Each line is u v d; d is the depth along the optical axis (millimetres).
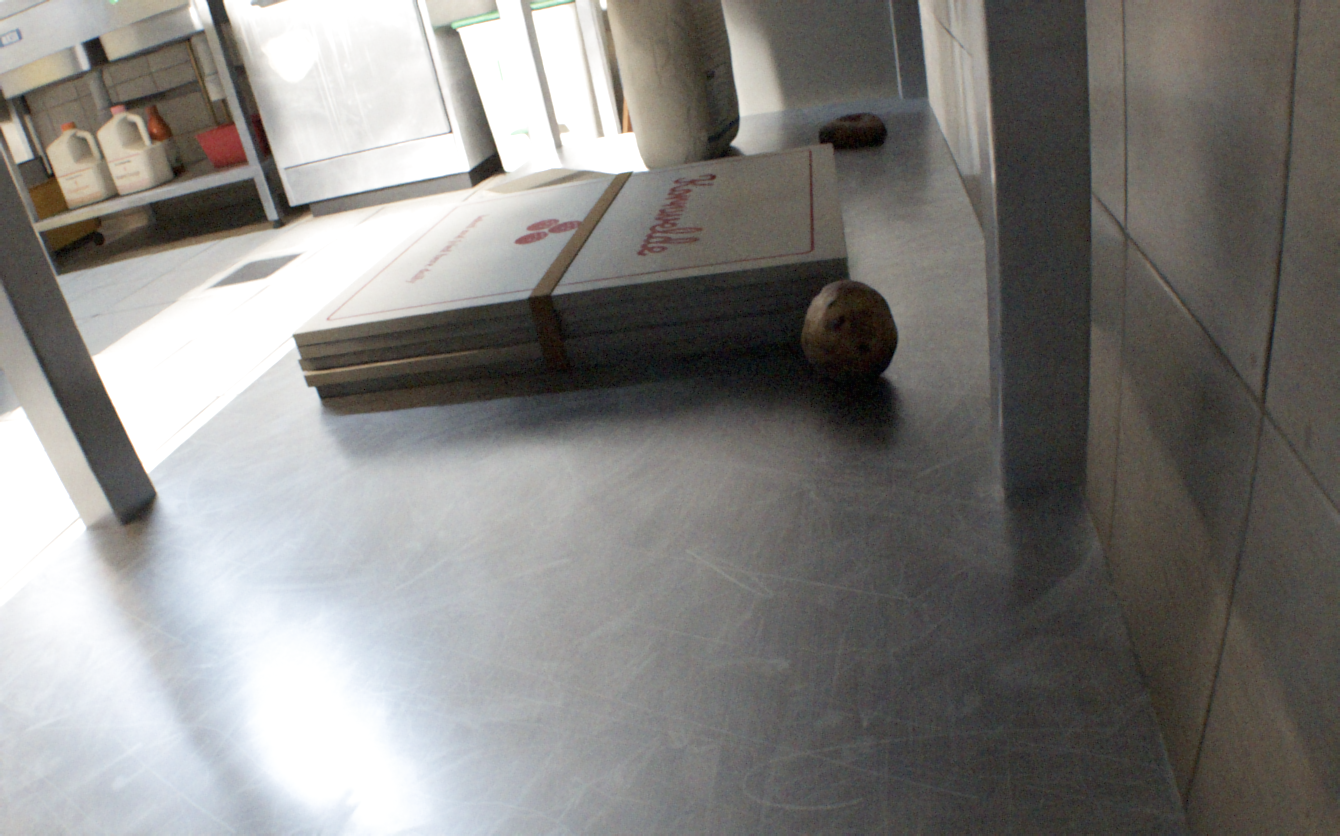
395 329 635
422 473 537
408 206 2464
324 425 631
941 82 1591
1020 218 347
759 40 1360
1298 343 264
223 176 2566
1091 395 598
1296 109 246
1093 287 562
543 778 314
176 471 615
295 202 2570
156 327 1937
